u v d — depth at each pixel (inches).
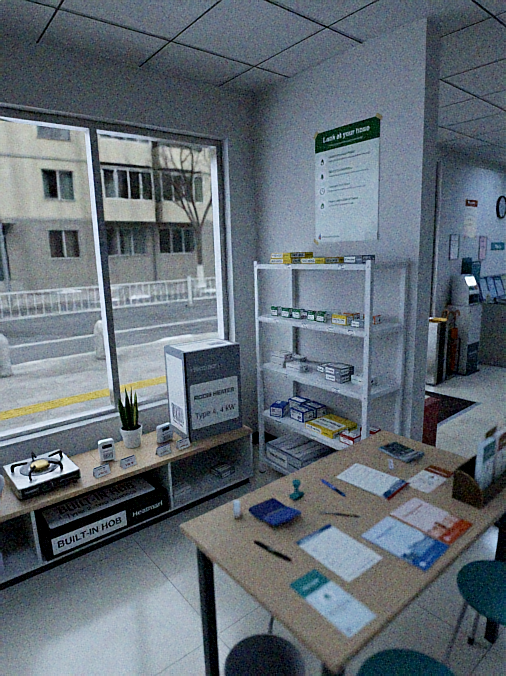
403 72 88.96
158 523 103.43
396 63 89.82
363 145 99.29
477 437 144.03
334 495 60.44
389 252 98.50
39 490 85.85
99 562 90.33
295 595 42.77
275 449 120.17
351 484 62.95
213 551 49.70
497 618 52.58
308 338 123.10
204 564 54.67
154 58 99.07
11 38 85.91
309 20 84.16
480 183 222.71
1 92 86.64
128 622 74.87
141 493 101.14
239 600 79.24
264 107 122.54
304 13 81.85
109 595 81.18
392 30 88.54
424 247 93.99
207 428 111.89
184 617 75.72
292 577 45.23
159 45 92.87
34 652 69.03
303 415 113.89
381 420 107.44
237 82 115.19
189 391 107.13
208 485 114.31
